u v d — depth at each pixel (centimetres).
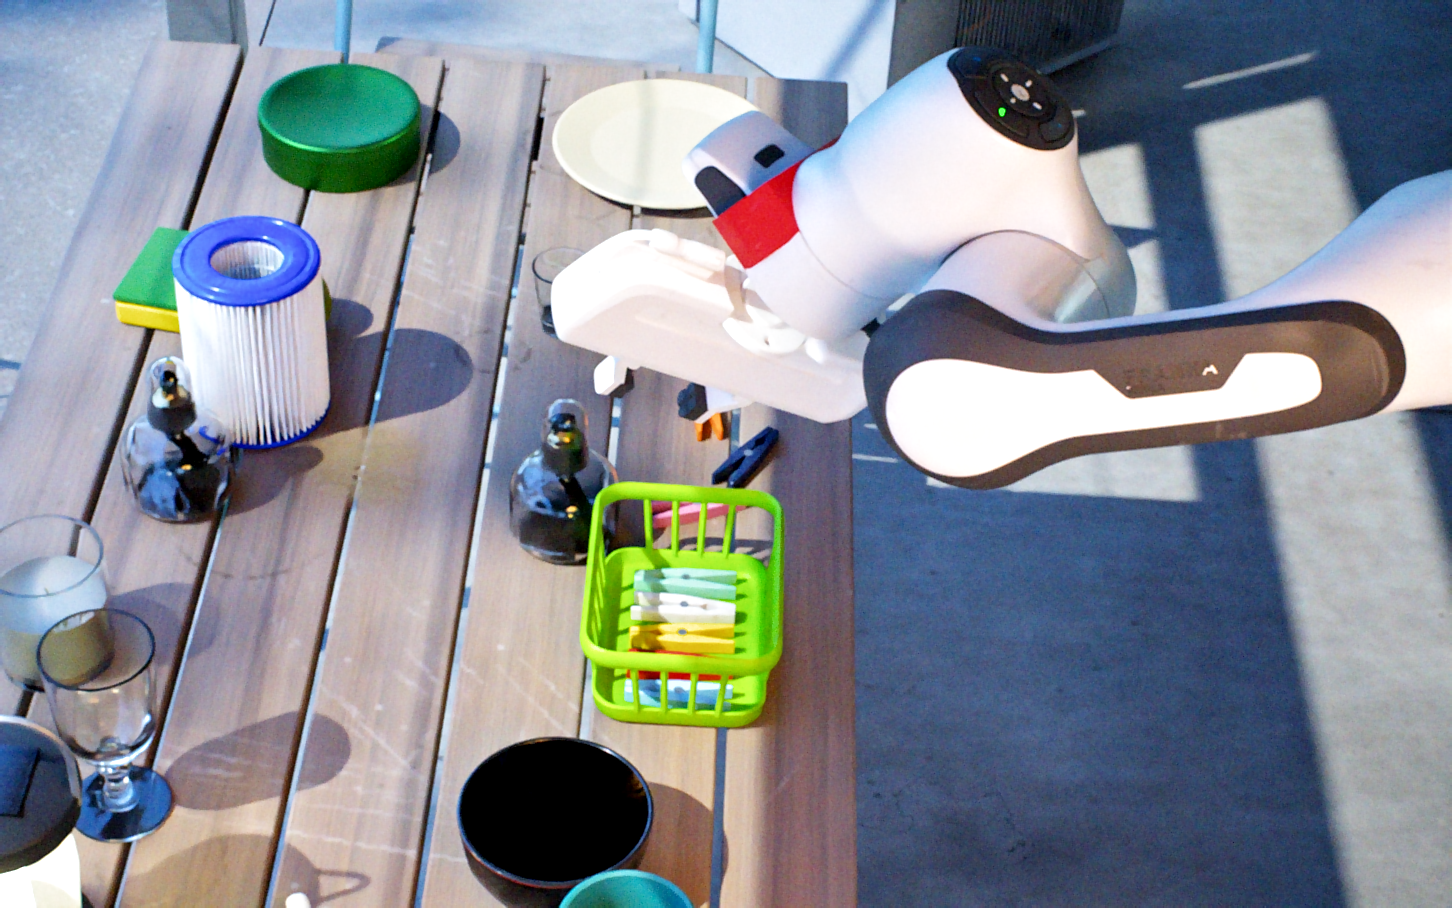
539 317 199.9
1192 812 261.2
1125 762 266.0
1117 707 272.1
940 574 286.7
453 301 200.9
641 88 223.5
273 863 158.3
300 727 166.2
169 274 196.6
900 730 267.8
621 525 181.8
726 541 176.5
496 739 165.3
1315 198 348.7
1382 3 390.7
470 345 196.7
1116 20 370.0
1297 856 257.4
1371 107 367.5
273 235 182.7
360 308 199.6
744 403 144.3
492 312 200.1
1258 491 300.6
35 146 342.1
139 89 221.8
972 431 119.1
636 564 177.7
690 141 218.6
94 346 194.2
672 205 209.8
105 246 204.0
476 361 195.2
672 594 174.5
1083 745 267.6
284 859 156.7
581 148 216.4
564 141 216.4
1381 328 112.1
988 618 281.6
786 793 163.0
